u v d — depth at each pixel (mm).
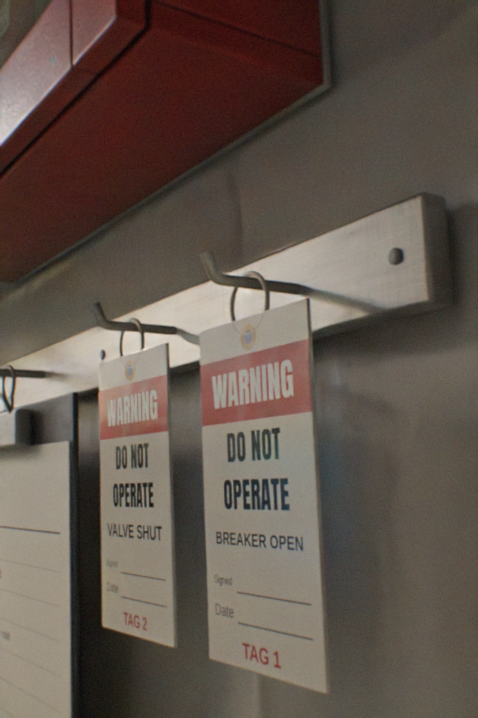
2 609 525
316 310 319
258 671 297
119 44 297
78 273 560
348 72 336
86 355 501
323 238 318
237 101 346
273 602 292
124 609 388
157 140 383
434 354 290
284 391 292
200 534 414
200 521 415
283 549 288
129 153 397
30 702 477
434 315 291
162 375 367
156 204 470
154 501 368
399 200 308
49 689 454
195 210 433
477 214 277
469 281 279
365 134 325
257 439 304
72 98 338
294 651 281
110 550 403
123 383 400
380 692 304
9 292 679
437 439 287
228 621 315
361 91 329
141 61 310
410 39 307
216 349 331
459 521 277
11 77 373
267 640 294
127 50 305
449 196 288
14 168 411
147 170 419
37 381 568
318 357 343
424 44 301
